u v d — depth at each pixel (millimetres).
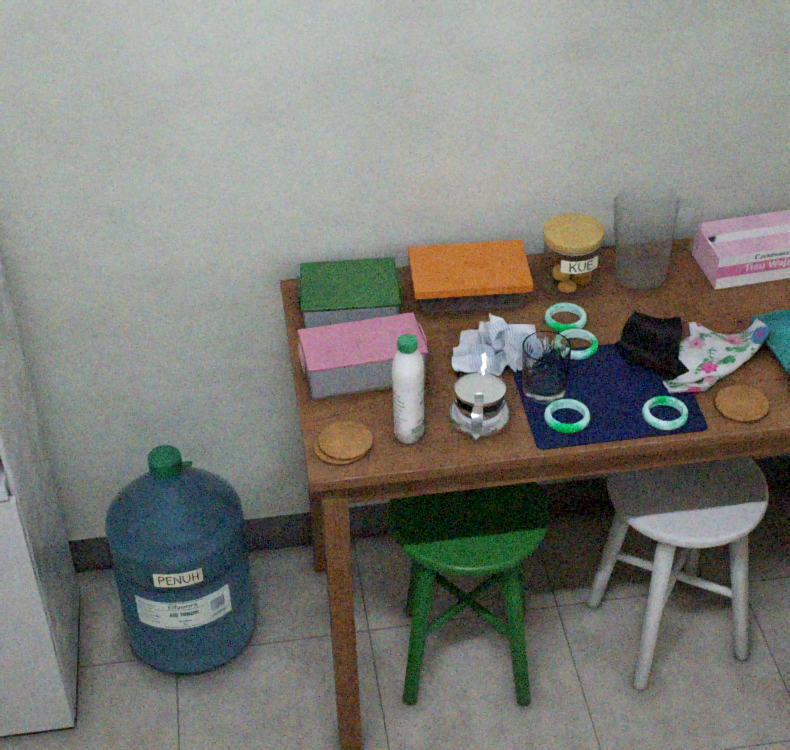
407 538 2630
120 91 2444
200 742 2804
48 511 2775
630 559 2911
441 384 2464
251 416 2941
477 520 2661
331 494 2337
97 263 2655
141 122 2486
